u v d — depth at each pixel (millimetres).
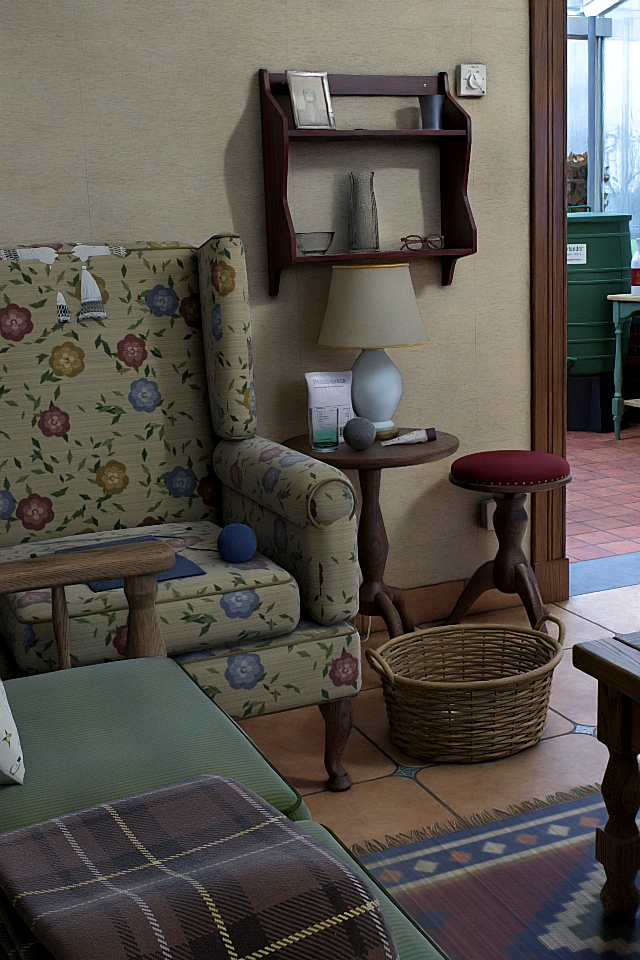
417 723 2472
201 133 2875
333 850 1305
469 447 3334
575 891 1976
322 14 2940
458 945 1840
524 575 3131
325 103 2903
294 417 3107
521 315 3323
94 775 1499
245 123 2913
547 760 2480
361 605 2969
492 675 2747
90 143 2776
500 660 2731
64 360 2596
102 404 2631
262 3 2876
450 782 2399
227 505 2725
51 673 1866
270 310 3027
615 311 5972
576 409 6360
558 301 3344
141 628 1984
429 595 3361
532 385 3370
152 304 2677
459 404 3296
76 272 2614
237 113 2901
